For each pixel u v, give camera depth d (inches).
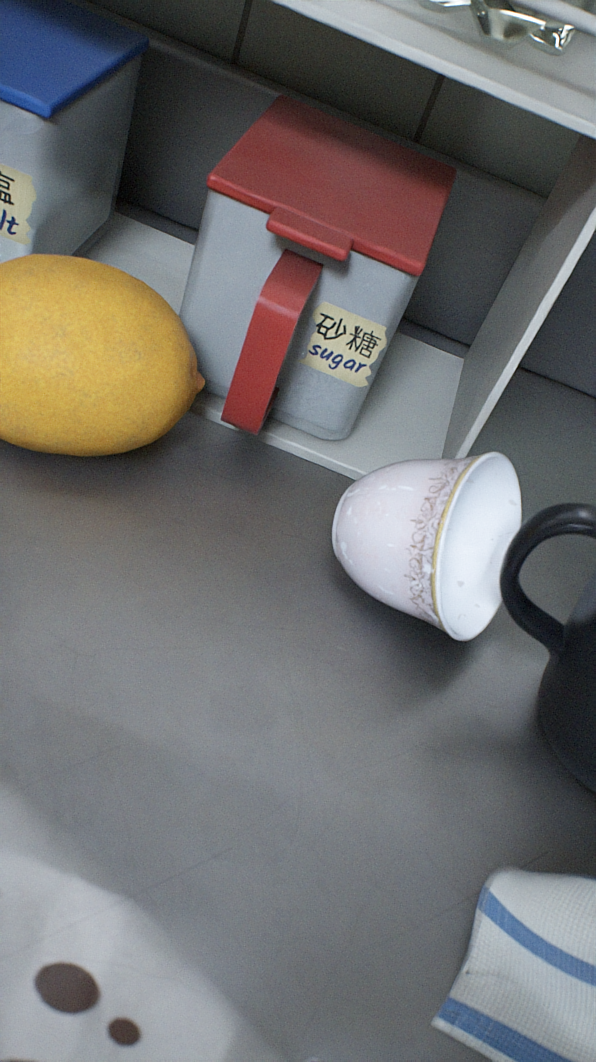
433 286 20.23
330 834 11.60
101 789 11.09
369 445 16.96
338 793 12.03
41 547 13.33
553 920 10.55
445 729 13.28
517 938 10.78
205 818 11.24
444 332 20.86
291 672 13.14
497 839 12.29
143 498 14.62
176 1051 9.43
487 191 18.74
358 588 14.70
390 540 13.06
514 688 14.24
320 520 15.53
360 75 18.64
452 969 10.90
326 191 14.73
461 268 19.84
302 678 13.13
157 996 9.73
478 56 12.58
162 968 9.93
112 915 10.15
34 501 13.89
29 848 10.37
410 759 12.74
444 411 18.47
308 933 10.67
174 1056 9.40
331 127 16.55
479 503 14.64
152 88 19.02
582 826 12.85
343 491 16.23
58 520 13.78
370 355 15.19
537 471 18.43
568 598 16.07
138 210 20.67
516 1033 10.51
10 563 12.97
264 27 18.50
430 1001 10.56
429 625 14.61
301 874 11.12
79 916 10.04
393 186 15.63
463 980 10.74
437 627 14.63
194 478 15.30
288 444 16.36
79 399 12.96
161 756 11.62
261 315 13.58
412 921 11.15
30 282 12.88
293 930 10.64
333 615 14.13
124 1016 9.51
